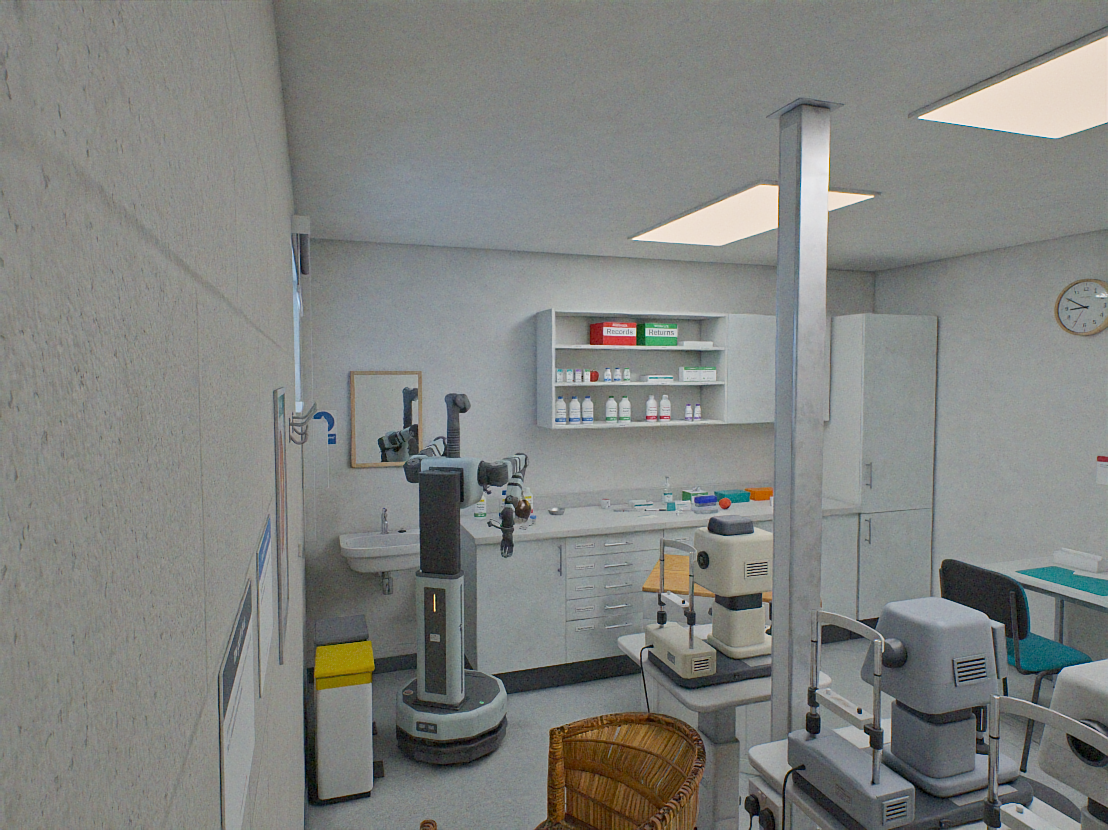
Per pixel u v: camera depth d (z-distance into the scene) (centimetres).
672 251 426.2
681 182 272.7
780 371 203.0
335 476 394.0
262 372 84.7
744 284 477.4
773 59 166.6
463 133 216.8
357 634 318.9
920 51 163.1
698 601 307.5
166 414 28.7
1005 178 269.7
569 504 440.6
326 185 276.4
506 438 426.4
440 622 312.0
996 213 328.6
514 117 203.4
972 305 439.5
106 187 20.9
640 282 451.2
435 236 378.4
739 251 427.0
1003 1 141.6
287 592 137.5
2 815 13.4
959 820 155.5
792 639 200.8
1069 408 385.1
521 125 209.9
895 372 450.9
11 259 14.2
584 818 203.9
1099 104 192.3
